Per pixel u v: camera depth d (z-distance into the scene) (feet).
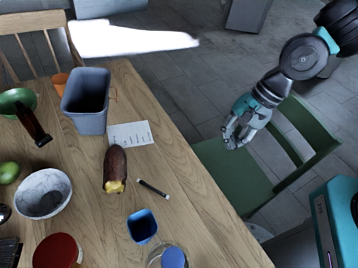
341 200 1.695
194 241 1.904
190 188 2.197
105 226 1.900
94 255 1.762
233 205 3.123
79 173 2.167
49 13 3.209
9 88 2.745
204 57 7.869
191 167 2.343
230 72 7.492
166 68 7.246
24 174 2.101
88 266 1.713
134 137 2.498
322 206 1.748
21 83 2.819
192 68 7.398
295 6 11.661
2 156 2.188
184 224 1.981
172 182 2.215
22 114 2.044
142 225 1.924
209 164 3.490
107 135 2.476
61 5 8.738
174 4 10.231
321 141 2.547
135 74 3.168
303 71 1.178
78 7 8.054
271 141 5.832
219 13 10.166
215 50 8.225
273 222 4.523
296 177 2.917
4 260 1.611
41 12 3.156
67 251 1.492
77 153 2.298
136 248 1.824
